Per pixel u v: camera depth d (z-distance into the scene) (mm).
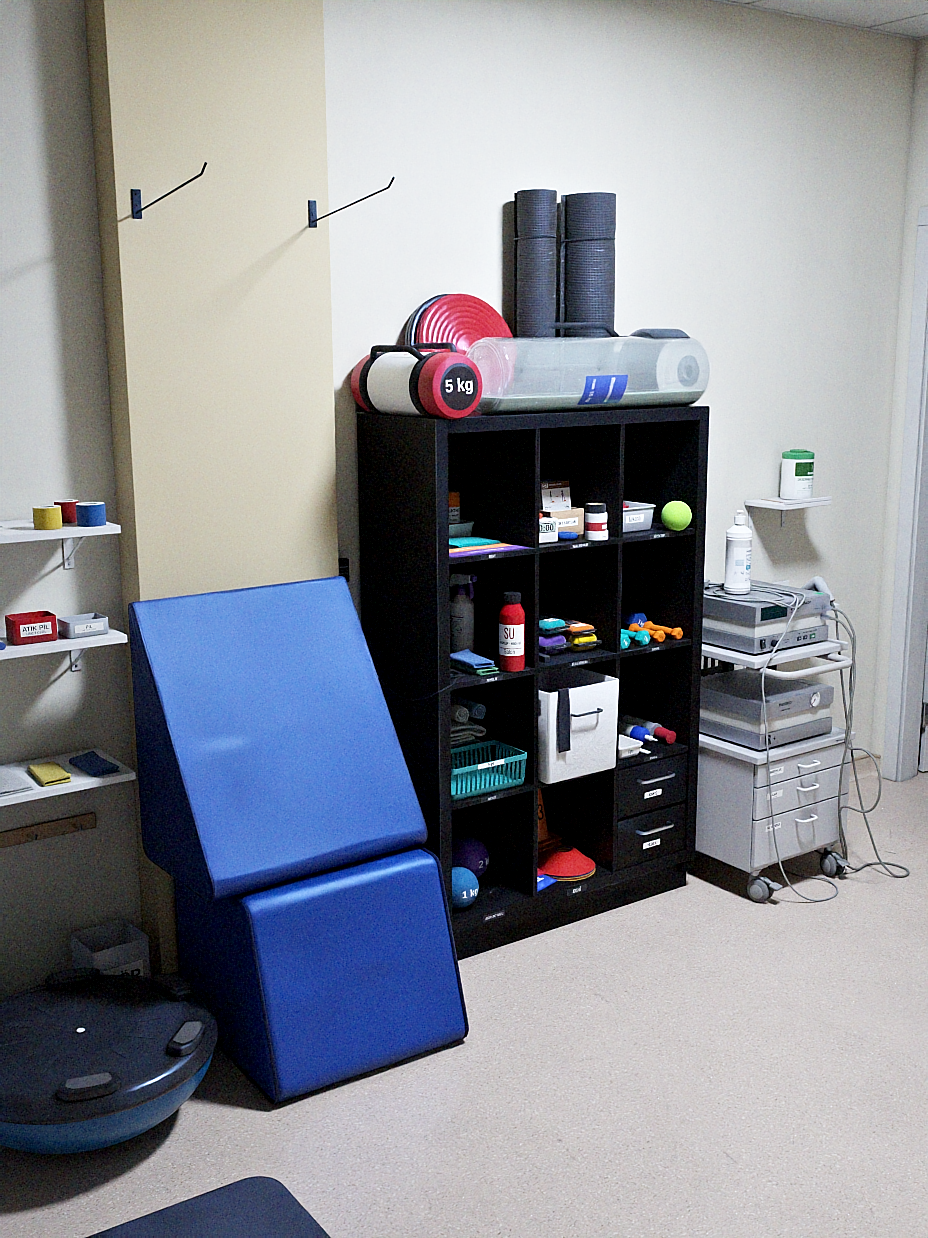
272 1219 1992
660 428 4042
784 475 4647
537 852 3827
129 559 3306
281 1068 3033
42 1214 2679
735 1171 2798
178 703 3144
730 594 4195
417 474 3465
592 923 3988
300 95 3308
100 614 3175
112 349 3220
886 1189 2737
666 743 4152
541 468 4049
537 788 3785
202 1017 3020
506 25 3763
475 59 3723
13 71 3023
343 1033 3129
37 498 3216
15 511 3191
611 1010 3470
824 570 4974
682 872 4212
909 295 4923
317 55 3317
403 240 3686
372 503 3666
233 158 3234
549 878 3910
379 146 3594
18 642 3030
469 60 3712
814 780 4179
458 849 3911
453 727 3807
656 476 4083
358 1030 3150
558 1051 3273
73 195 3146
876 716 5289
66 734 3359
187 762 3099
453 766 3805
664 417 3822
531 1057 3246
